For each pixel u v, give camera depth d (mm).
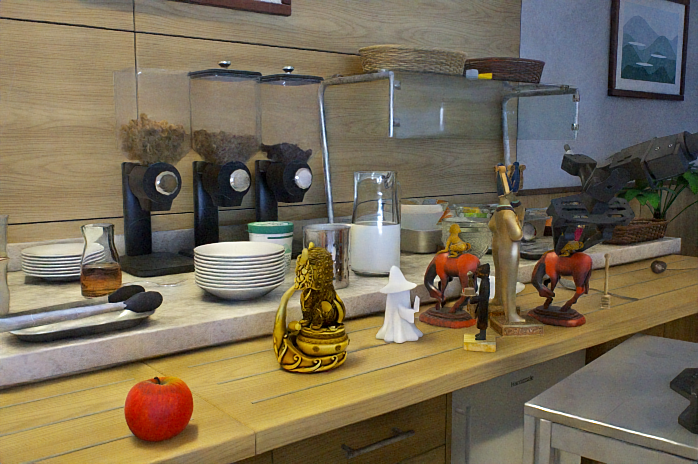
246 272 1179
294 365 978
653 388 1037
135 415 740
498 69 2053
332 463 1307
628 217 1186
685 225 3427
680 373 1077
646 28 2991
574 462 1915
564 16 2639
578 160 1203
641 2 2945
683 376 1063
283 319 1014
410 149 2206
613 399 992
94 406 863
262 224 1462
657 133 3165
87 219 1600
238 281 1176
